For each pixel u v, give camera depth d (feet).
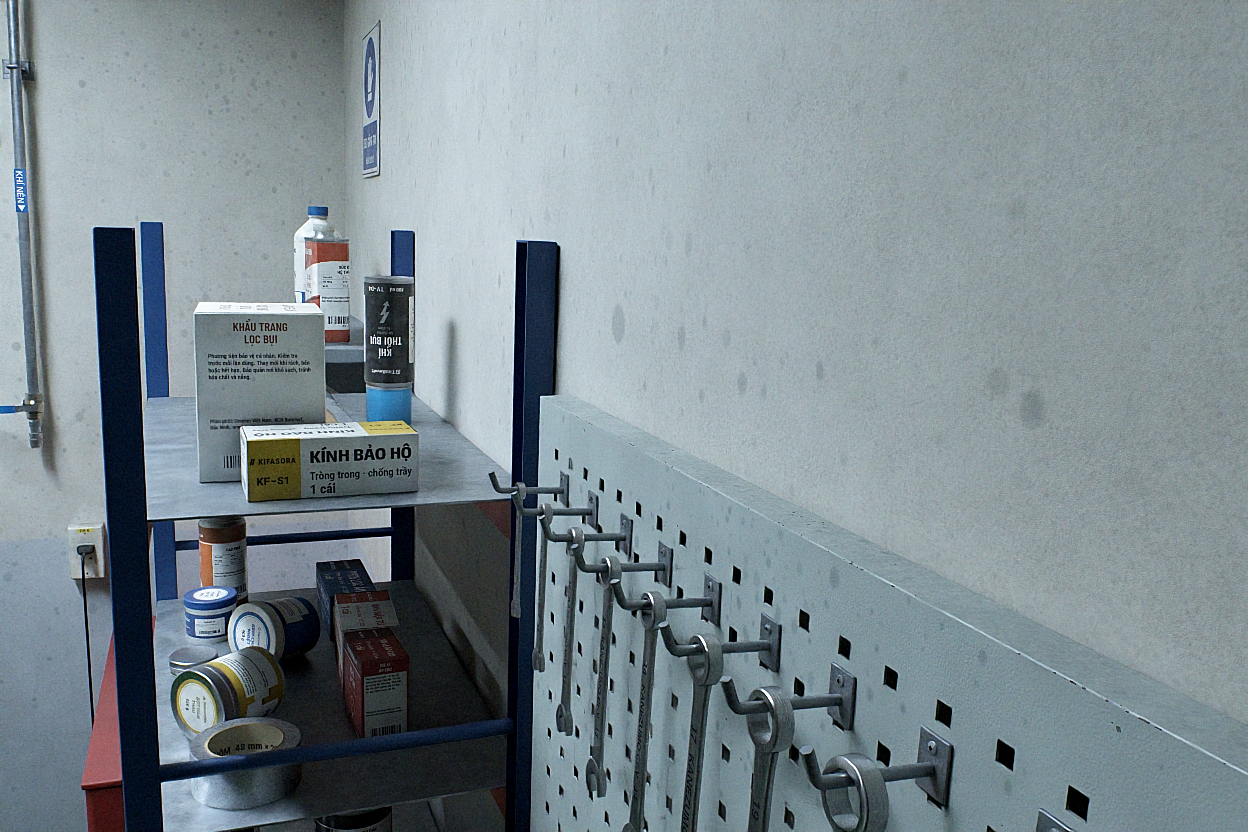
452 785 3.698
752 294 2.154
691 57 2.382
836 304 1.870
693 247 2.404
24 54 7.141
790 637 1.848
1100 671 1.268
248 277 7.953
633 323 2.753
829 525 1.874
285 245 8.012
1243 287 1.132
